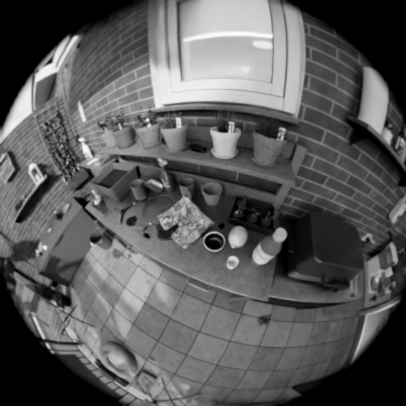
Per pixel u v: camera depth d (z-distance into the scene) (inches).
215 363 21.10
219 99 17.14
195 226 21.95
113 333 25.02
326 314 23.69
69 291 31.48
